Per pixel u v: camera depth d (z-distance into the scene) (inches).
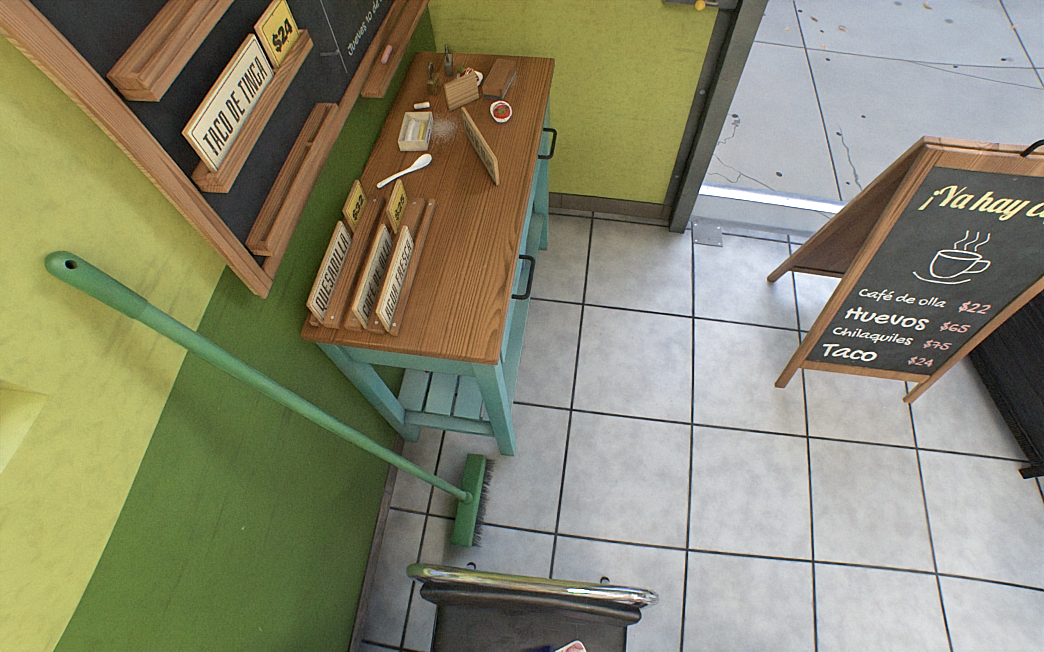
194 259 24.83
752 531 58.95
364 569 54.96
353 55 36.36
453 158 43.67
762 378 67.48
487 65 49.41
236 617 31.15
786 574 56.59
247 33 24.57
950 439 62.78
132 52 18.03
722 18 48.92
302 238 35.39
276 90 25.61
